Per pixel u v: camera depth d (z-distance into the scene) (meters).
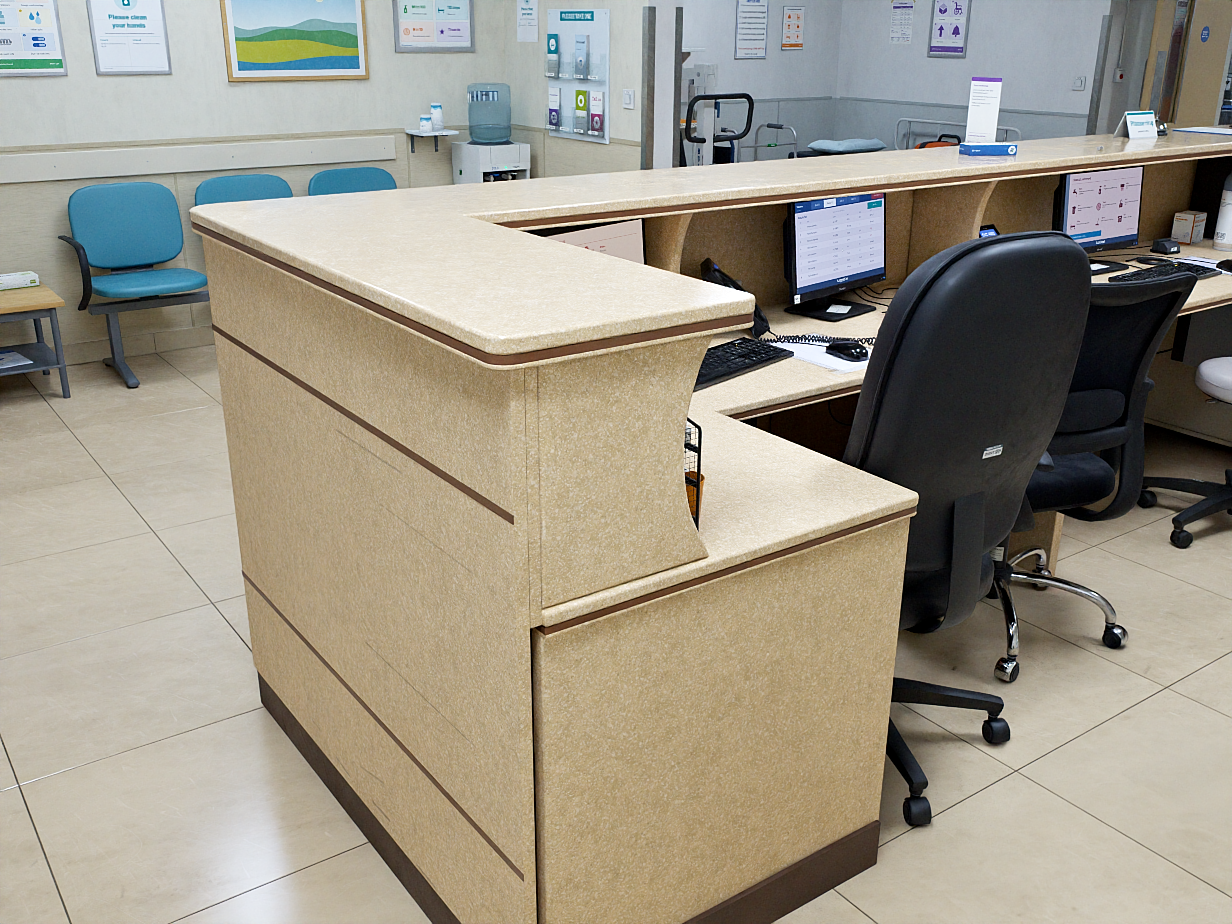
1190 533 3.649
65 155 5.211
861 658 2.060
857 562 1.972
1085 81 7.457
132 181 5.420
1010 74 7.889
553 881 1.763
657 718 1.792
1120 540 3.714
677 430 1.640
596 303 1.575
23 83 5.046
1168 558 3.591
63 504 3.919
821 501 1.968
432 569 1.767
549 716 1.658
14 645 3.036
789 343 2.940
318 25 5.691
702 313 1.577
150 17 5.253
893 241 3.575
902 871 2.252
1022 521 2.779
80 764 2.553
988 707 2.636
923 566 2.247
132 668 2.933
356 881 2.213
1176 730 2.712
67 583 3.371
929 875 2.242
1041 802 2.456
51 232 5.283
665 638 1.750
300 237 2.036
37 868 2.240
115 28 5.184
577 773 1.725
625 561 1.656
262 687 2.752
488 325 1.456
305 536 2.237
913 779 2.365
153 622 3.157
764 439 2.260
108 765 2.551
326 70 5.778
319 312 1.936
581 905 1.817
